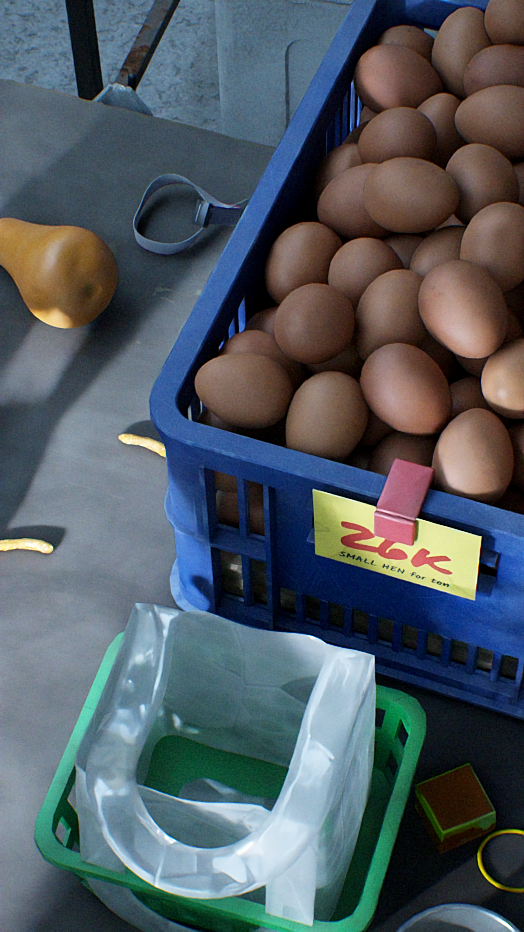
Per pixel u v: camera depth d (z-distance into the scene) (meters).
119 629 1.124
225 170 1.356
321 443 0.968
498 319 0.963
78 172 1.358
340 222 1.074
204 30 2.625
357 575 1.034
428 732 1.078
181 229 1.321
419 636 1.060
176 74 2.572
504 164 1.041
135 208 1.335
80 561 1.154
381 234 1.076
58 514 1.176
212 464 0.983
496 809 1.048
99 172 1.357
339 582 1.046
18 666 1.110
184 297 1.283
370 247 1.029
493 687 1.067
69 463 1.200
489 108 1.078
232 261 1.044
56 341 1.261
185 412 1.013
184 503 1.030
